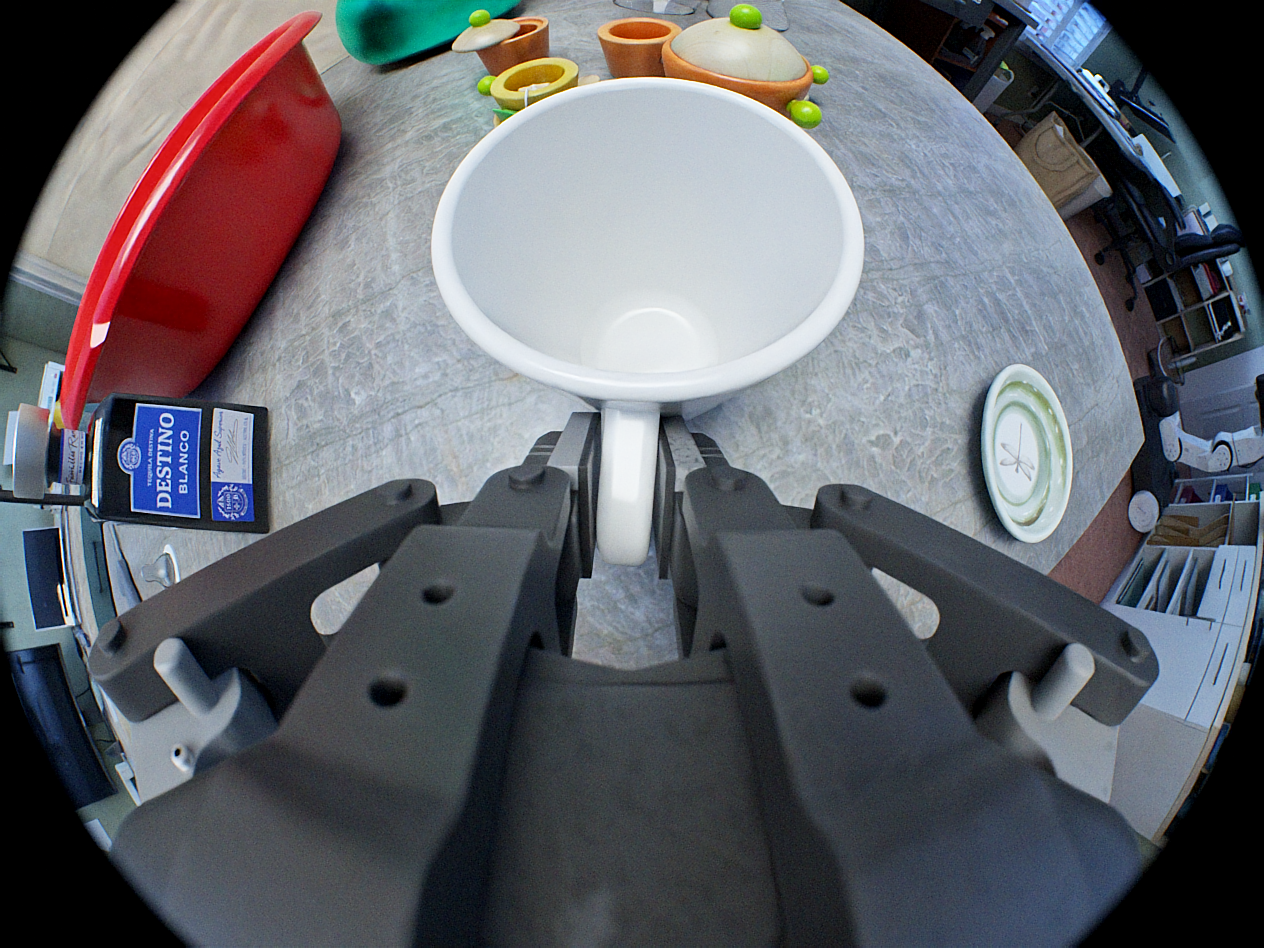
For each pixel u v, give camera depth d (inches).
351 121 7.80
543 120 2.65
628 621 6.31
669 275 5.60
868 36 7.28
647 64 6.35
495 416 6.64
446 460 6.63
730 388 2.28
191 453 4.45
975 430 6.20
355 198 7.33
